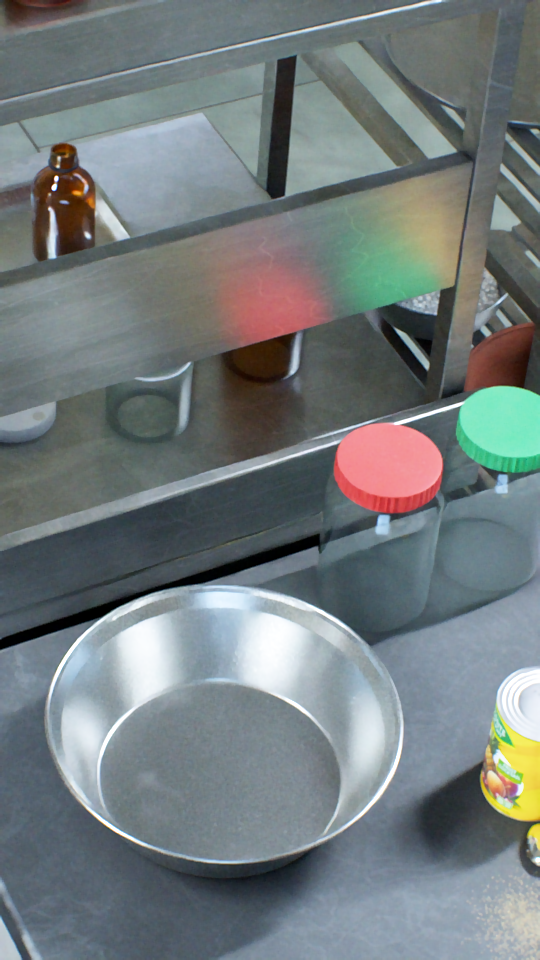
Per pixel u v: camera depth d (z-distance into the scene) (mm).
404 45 2206
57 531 1809
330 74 2185
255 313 1778
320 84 3886
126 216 2229
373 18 1597
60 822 1738
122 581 1889
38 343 1689
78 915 1678
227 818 1746
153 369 1767
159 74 1540
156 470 1978
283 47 1575
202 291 1734
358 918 1692
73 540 1825
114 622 1791
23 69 1486
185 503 1859
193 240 1692
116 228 2194
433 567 1956
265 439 2014
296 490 1916
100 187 2224
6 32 1465
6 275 1644
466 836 1753
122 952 1657
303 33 1576
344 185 1745
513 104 2146
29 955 1658
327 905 1699
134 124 3771
